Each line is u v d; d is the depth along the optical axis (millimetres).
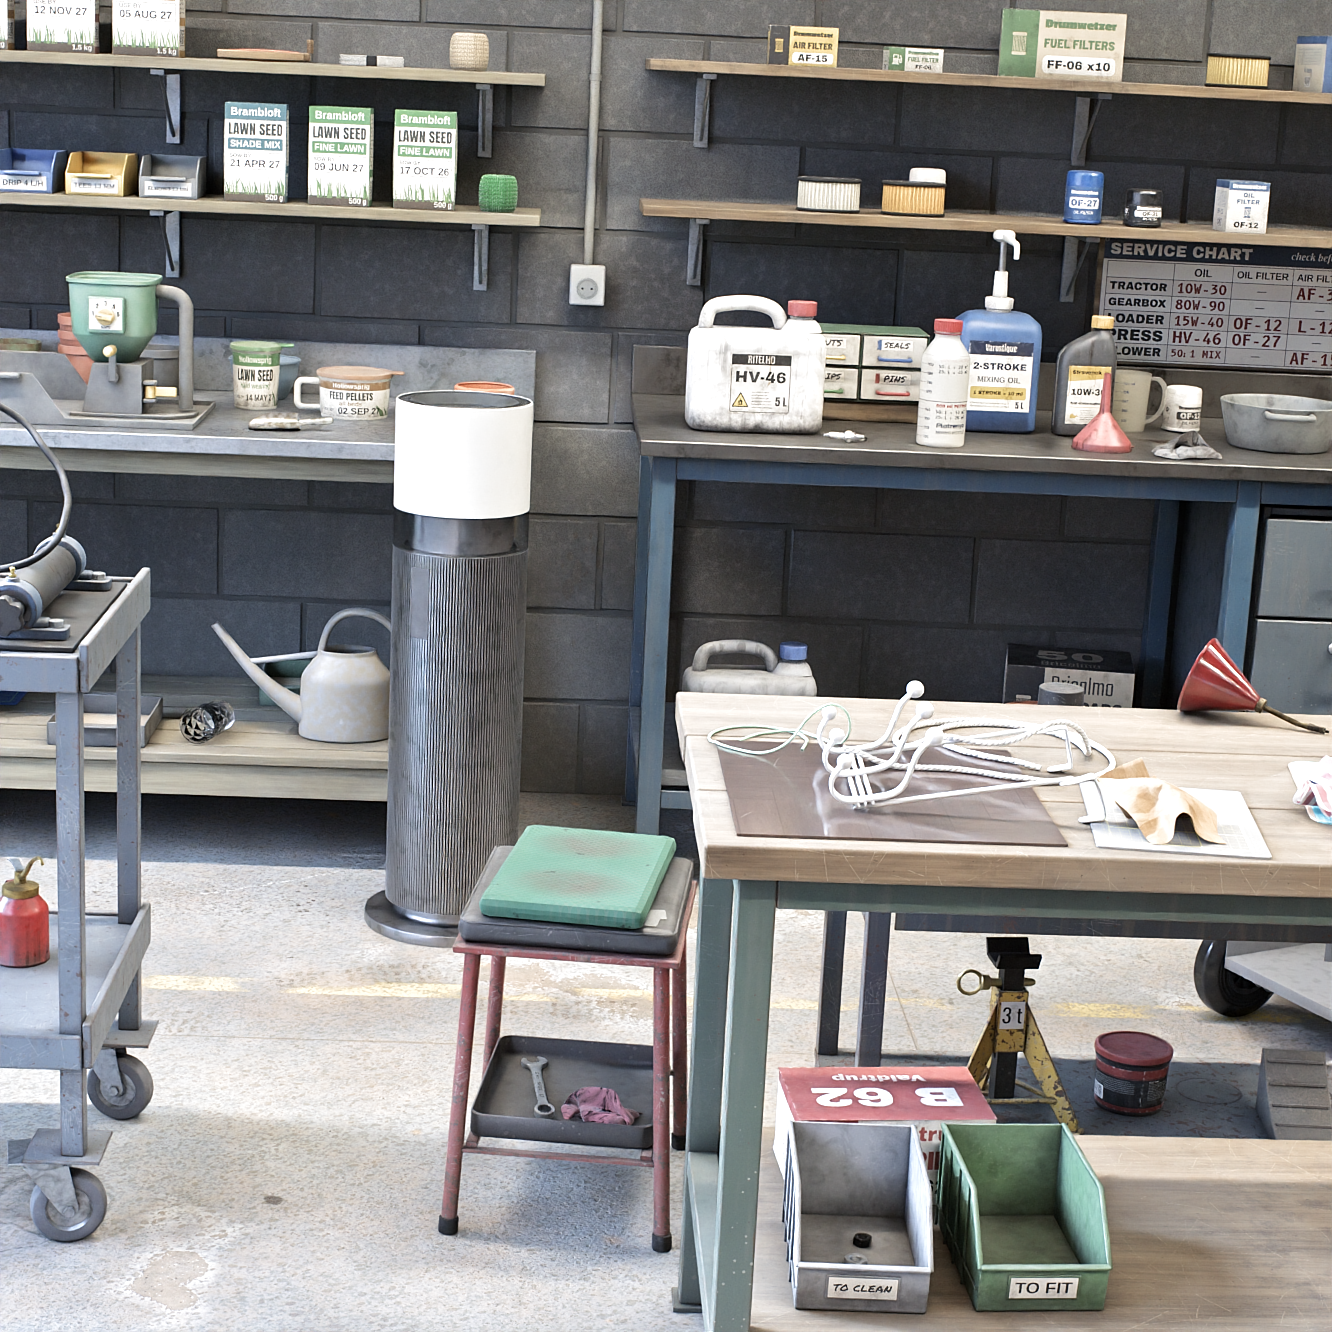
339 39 5033
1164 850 2521
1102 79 4891
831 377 4914
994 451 4636
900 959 4508
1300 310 5229
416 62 5050
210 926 4504
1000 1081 3481
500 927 3275
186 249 5119
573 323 5186
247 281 5139
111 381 4665
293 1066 3903
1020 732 2783
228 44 5026
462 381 5181
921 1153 2828
